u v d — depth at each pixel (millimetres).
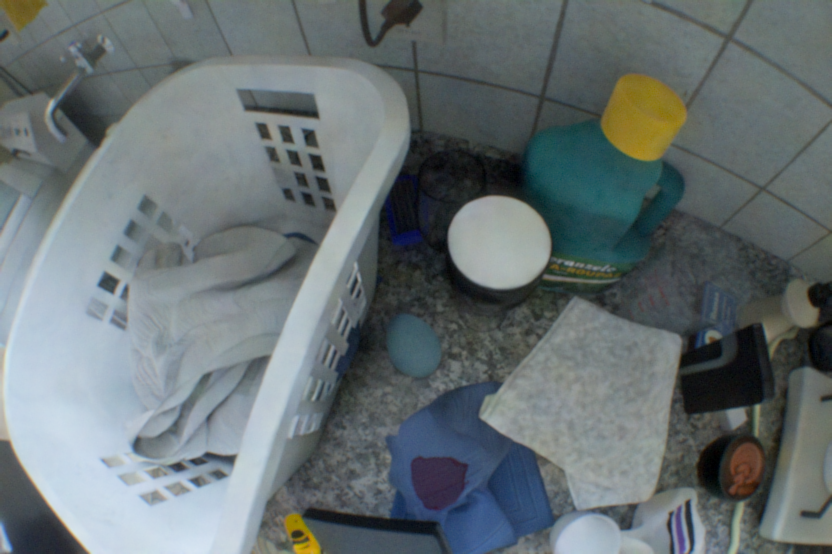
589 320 446
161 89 278
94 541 130
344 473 386
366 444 399
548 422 385
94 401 266
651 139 219
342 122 319
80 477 174
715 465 339
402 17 272
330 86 285
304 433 310
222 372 281
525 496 379
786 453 346
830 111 201
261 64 275
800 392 364
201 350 274
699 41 226
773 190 328
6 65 369
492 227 277
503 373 431
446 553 295
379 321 450
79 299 255
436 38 315
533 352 426
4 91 457
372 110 277
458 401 386
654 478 352
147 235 334
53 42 332
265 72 282
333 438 400
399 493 377
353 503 374
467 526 349
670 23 225
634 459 363
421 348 381
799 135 247
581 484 372
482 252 271
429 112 437
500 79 357
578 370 398
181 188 366
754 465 327
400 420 410
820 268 390
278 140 364
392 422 409
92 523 142
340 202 434
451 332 447
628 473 356
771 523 309
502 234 274
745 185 346
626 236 351
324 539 321
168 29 344
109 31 333
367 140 314
